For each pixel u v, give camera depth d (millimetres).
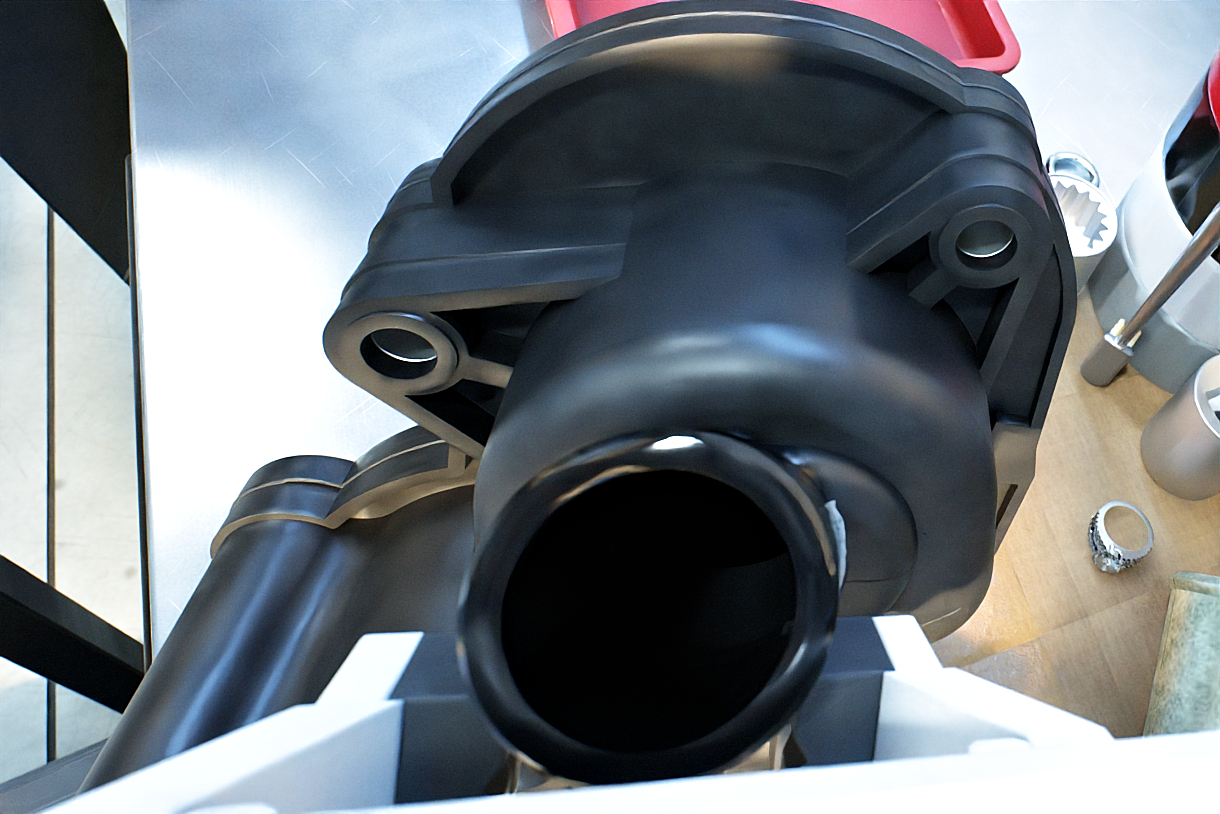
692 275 125
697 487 172
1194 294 338
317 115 323
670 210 137
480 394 141
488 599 82
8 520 911
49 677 559
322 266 298
